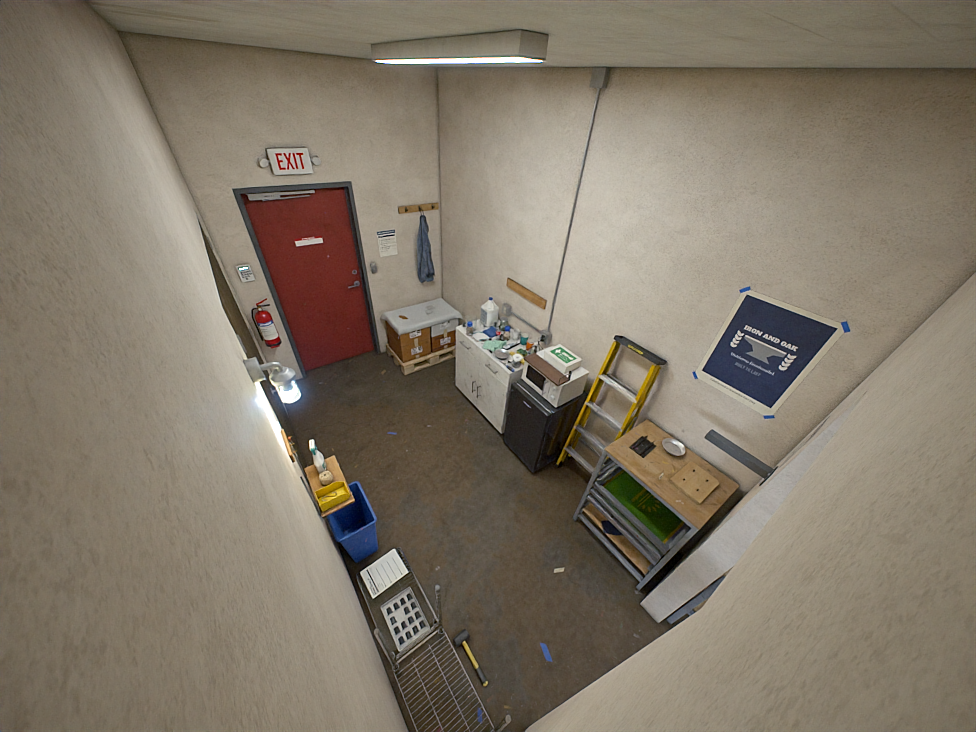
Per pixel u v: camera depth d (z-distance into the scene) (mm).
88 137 518
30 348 206
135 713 172
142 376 351
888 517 279
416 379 4283
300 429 3564
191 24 1545
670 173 1918
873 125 1301
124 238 486
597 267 2521
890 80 1237
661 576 2667
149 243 625
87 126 538
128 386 312
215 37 2064
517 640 2299
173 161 2281
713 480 2175
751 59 1280
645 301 2304
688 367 2217
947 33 720
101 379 271
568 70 2193
